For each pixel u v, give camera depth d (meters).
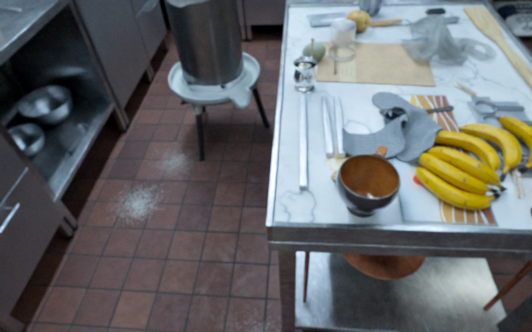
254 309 1.486
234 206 1.862
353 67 1.094
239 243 1.707
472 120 0.908
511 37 1.174
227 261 1.645
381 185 0.731
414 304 1.192
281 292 0.974
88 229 1.803
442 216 0.713
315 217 0.730
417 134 0.868
